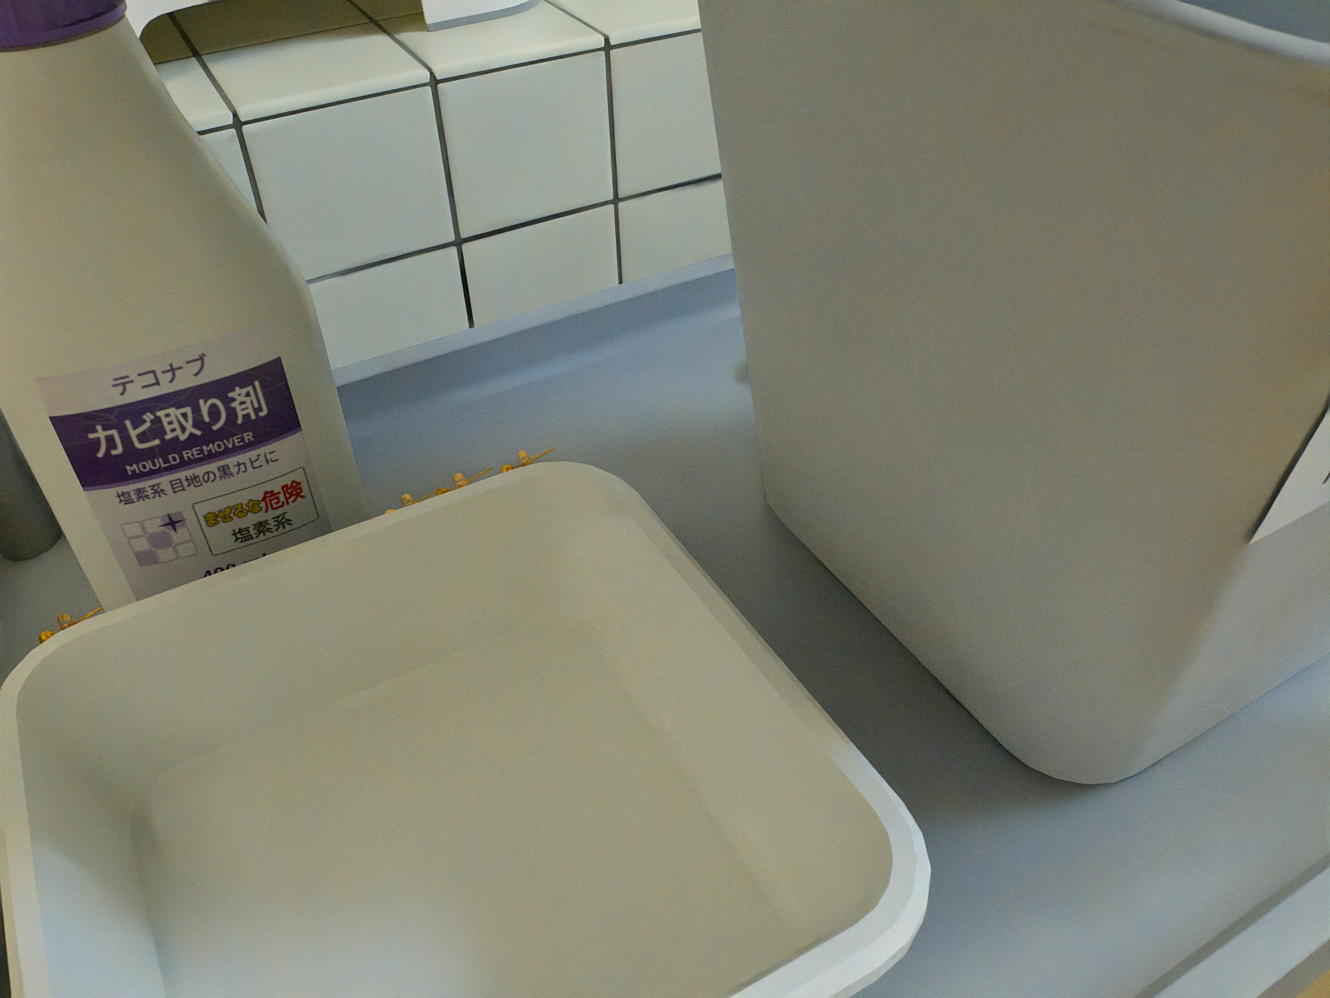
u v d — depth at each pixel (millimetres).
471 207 589
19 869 212
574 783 285
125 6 246
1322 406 176
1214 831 271
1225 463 186
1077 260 188
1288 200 149
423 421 417
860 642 324
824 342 282
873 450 283
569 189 613
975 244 211
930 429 254
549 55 561
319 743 297
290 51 562
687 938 251
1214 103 150
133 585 316
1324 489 203
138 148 256
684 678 282
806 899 251
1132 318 182
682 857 268
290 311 293
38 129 242
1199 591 213
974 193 204
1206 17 144
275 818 279
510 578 318
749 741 257
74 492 293
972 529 256
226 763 292
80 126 245
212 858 270
